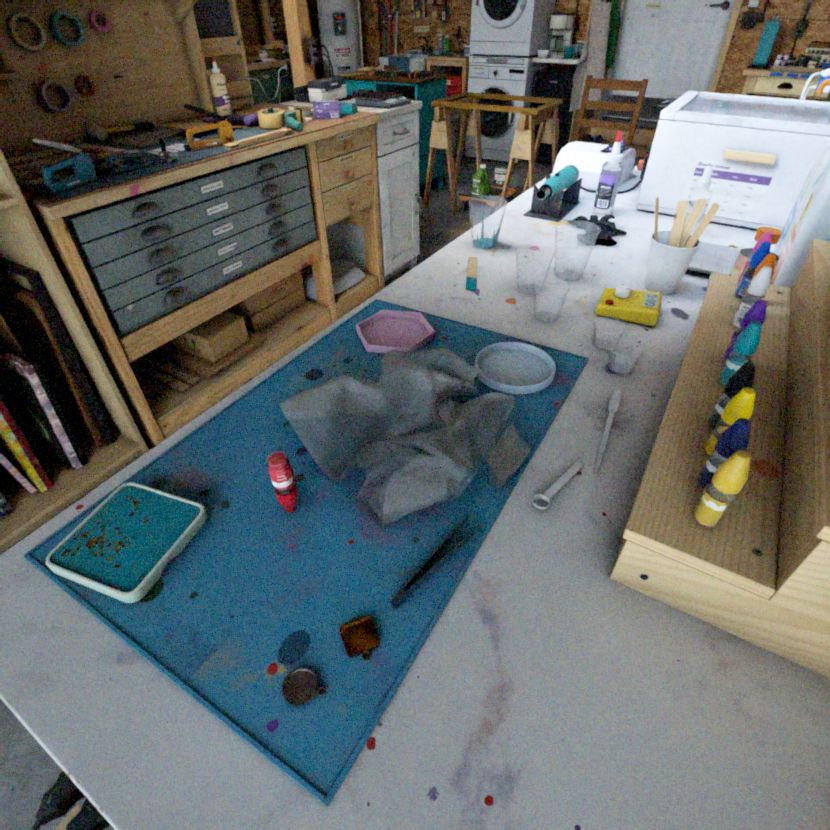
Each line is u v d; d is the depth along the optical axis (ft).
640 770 1.072
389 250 8.811
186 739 1.128
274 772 1.078
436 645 1.293
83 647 1.293
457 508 1.636
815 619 1.133
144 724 1.152
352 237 8.879
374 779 1.067
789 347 1.951
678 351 2.356
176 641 1.300
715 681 1.211
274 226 6.347
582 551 1.509
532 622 1.338
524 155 10.862
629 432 1.919
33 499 5.104
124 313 5.061
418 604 1.377
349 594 1.402
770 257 2.000
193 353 6.725
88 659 1.269
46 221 4.197
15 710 1.173
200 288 5.751
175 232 5.244
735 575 1.187
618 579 1.418
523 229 3.625
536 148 12.148
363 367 2.269
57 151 5.399
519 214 3.880
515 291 2.854
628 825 0.998
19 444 4.817
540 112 10.423
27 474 5.094
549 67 15.942
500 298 2.788
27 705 1.182
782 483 1.408
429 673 1.239
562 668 1.243
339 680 1.223
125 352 5.225
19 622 1.346
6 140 5.430
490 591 1.410
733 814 1.006
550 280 2.962
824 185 2.332
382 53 18.518
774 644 1.242
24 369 4.684
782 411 1.653
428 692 1.204
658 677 1.222
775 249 3.098
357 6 17.286
